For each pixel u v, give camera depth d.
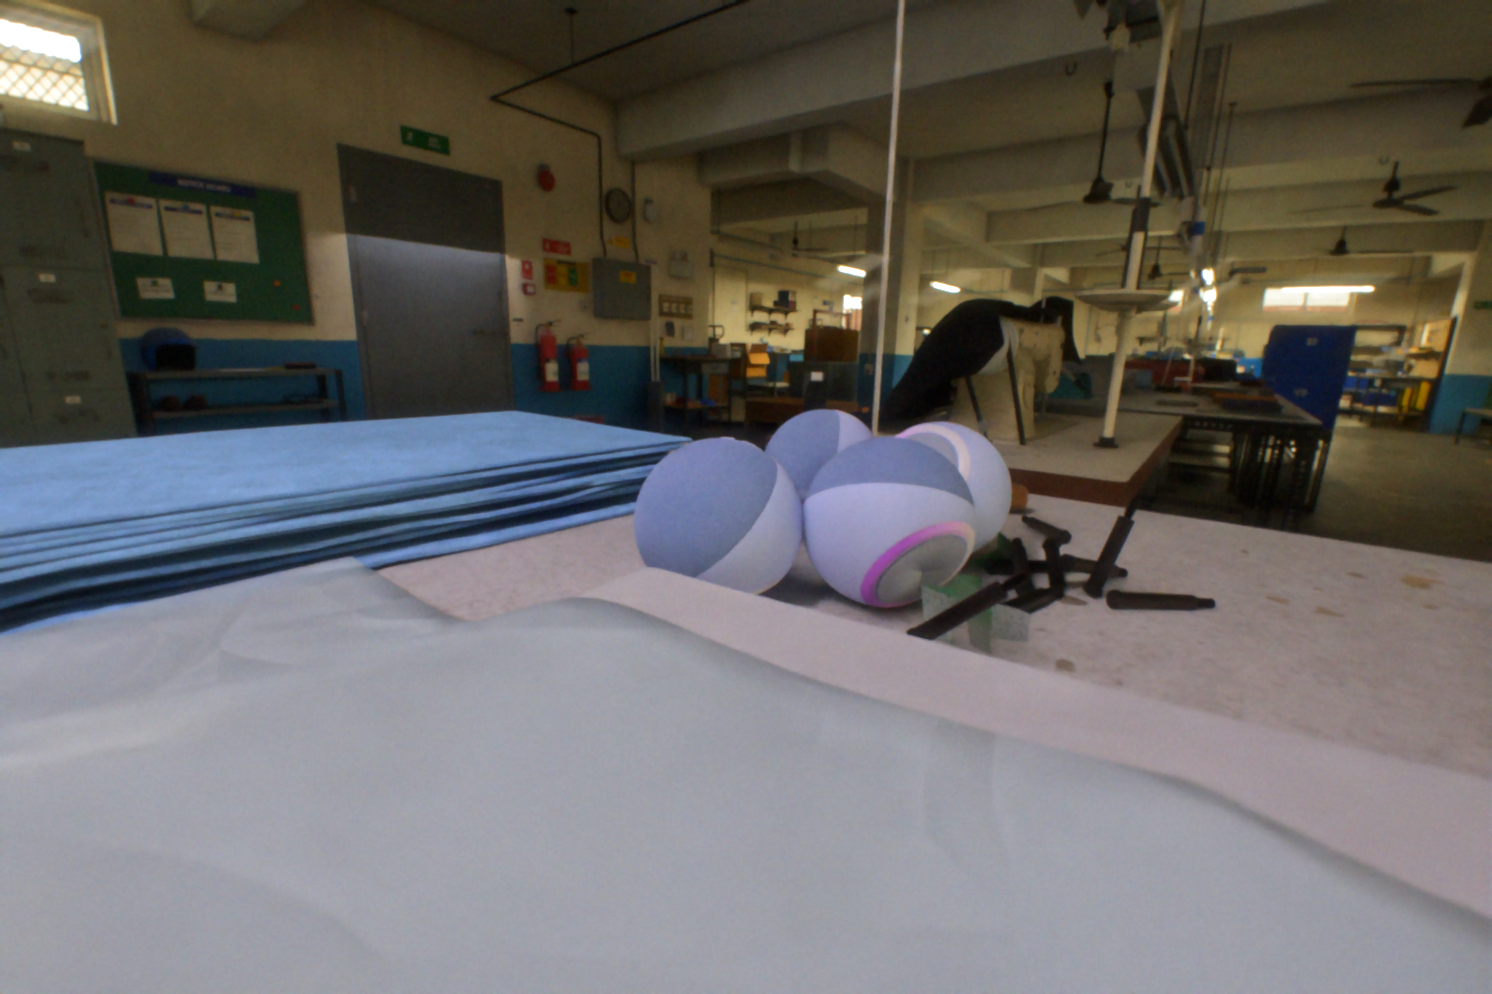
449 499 0.443
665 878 0.120
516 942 0.104
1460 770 0.227
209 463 0.458
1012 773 0.145
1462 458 6.559
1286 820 0.146
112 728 0.138
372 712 0.158
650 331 6.352
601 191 5.664
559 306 5.550
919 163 7.119
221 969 0.092
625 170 5.860
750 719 0.173
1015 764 0.147
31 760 0.125
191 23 3.347
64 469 0.426
